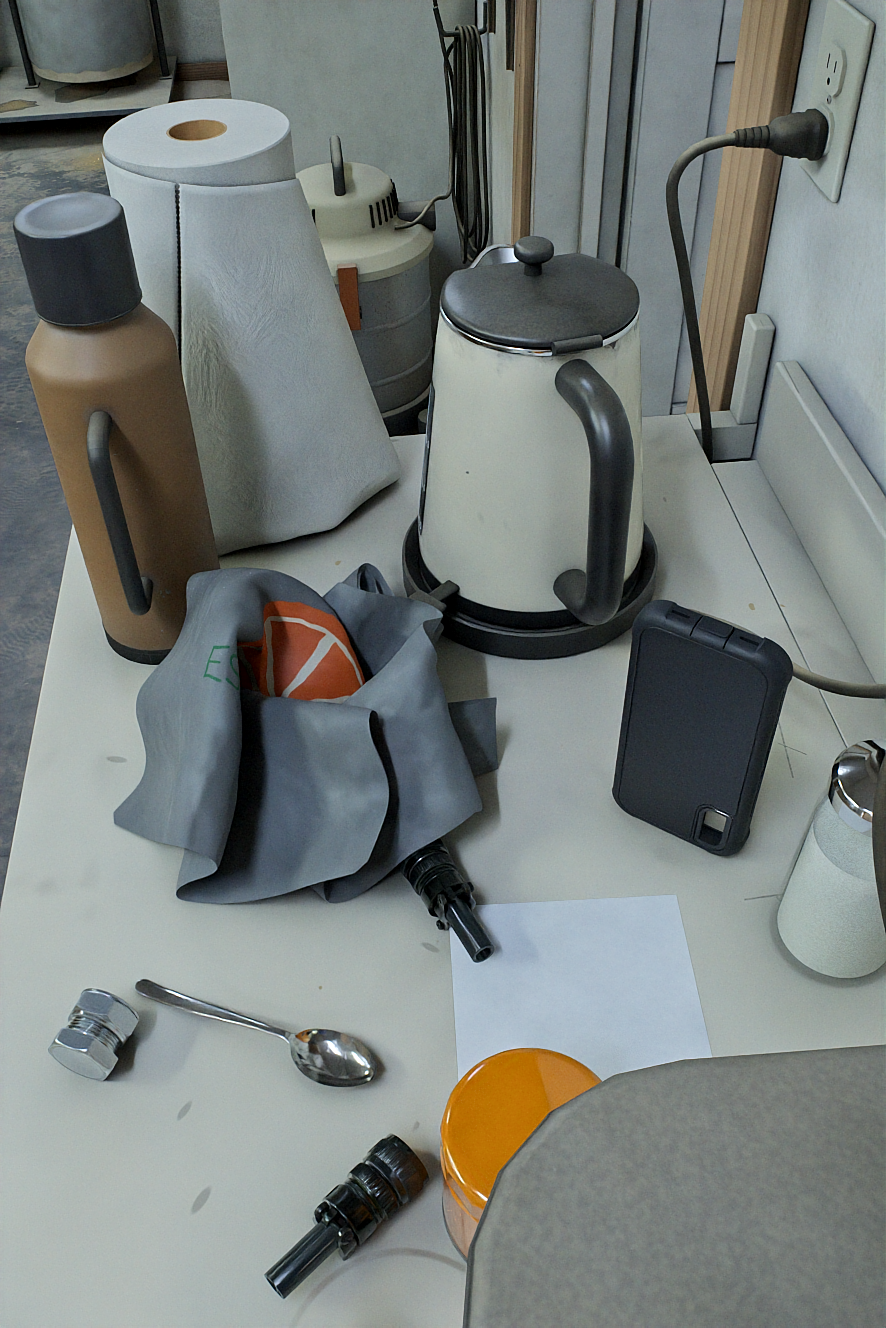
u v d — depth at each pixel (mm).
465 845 666
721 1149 228
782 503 884
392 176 2567
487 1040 579
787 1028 581
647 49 1734
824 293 818
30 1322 489
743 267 925
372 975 607
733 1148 228
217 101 751
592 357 657
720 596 816
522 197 1940
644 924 626
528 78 1807
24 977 609
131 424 651
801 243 849
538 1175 225
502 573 743
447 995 598
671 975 603
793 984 598
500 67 2125
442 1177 482
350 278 2186
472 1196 449
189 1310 491
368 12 2328
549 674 764
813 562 835
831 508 794
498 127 2216
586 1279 211
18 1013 594
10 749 1933
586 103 1819
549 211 1936
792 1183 223
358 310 2234
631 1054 572
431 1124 549
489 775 703
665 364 2125
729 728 585
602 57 1762
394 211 2255
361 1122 550
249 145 694
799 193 844
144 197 688
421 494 777
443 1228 515
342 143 2504
